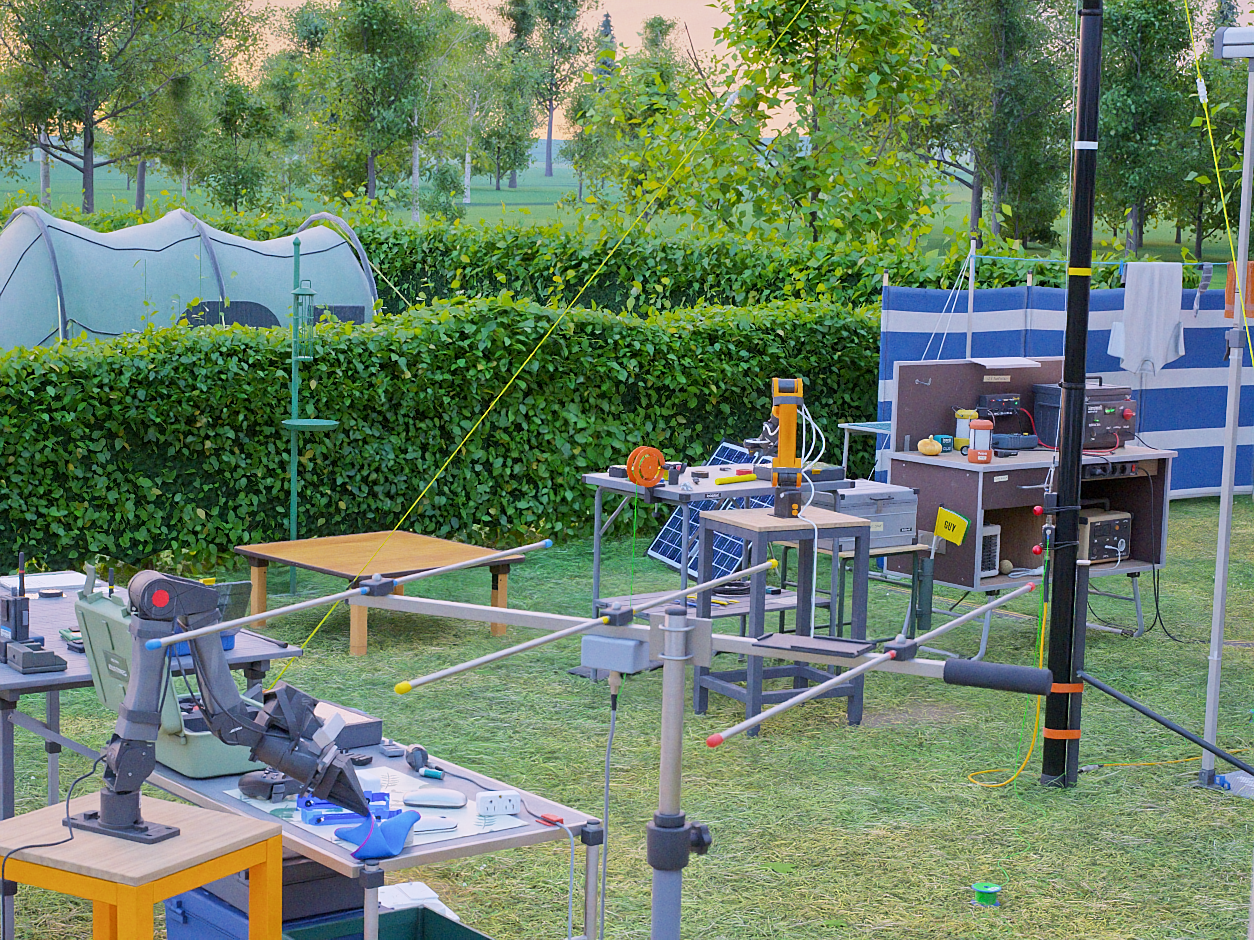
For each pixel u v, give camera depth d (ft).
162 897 11.173
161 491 30.341
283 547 28.028
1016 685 8.194
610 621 8.883
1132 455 28.133
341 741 14.099
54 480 29.363
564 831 12.545
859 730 23.579
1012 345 38.190
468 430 33.040
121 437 29.892
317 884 13.470
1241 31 20.787
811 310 37.565
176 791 13.198
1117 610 30.603
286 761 12.007
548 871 18.298
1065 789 21.202
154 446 30.151
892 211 74.219
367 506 32.303
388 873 18.165
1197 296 39.244
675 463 25.434
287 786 12.841
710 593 23.837
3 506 28.794
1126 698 20.880
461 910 17.285
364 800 12.111
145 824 11.771
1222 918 17.578
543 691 24.918
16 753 21.343
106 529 29.900
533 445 34.092
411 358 32.316
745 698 23.128
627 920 17.091
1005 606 30.870
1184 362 41.310
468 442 33.229
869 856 18.987
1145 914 17.567
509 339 33.540
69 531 29.567
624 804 20.449
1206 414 41.827
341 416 31.860
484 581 31.629
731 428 36.487
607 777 9.073
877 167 75.859
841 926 17.162
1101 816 20.408
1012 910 17.660
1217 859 19.119
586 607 29.931
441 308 33.739
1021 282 50.732
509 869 18.196
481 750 22.010
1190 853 19.354
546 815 12.645
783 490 23.486
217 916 13.705
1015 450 28.137
